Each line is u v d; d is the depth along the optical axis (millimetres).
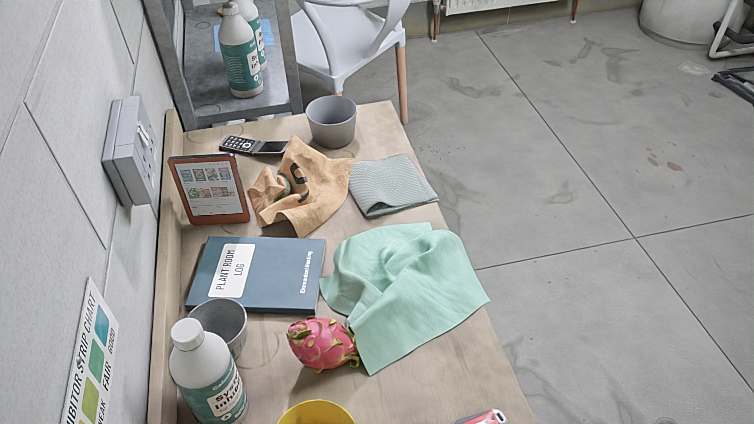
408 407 765
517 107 2811
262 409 769
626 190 2357
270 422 756
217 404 690
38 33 582
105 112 767
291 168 1060
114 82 839
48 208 532
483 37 3336
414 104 2857
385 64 3147
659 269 2054
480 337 841
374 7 3161
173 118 1152
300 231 985
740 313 1907
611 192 2351
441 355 821
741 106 2762
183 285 928
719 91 2860
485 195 2360
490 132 2671
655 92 2871
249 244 968
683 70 3012
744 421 1641
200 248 986
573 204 2306
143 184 744
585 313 1925
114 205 739
